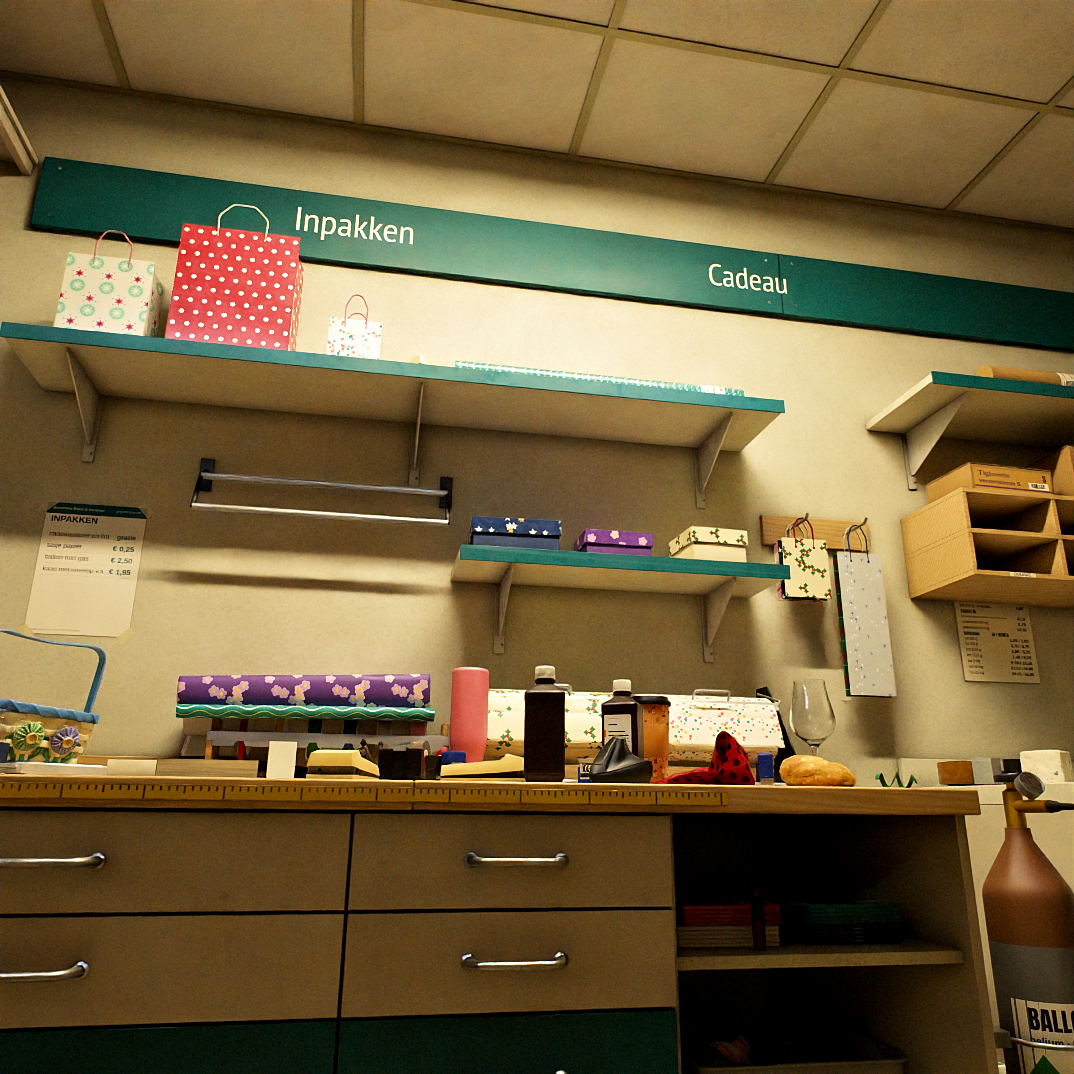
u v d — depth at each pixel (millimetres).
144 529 1956
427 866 1191
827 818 1759
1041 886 1413
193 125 2295
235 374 1922
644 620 2120
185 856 1138
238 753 1723
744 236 2535
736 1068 1295
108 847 1124
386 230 2287
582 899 1216
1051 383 2240
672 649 2111
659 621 2127
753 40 2108
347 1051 1107
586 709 1795
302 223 2246
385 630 1993
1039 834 1671
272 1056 1090
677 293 2405
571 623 2082
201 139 2287
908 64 2172
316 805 1167
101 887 1109
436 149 2420
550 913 1203
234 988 1104
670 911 1234
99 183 2170
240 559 1978
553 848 1229
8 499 1921
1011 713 2235
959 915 1355
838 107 2306
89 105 2253
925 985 1424
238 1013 1097
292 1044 1098
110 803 1121
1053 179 2560
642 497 2219
